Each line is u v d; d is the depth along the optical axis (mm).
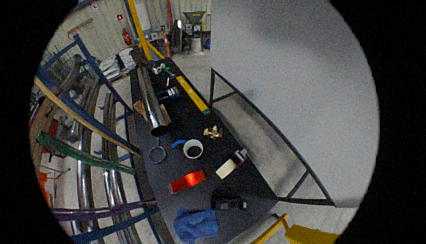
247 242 827
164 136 696
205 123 753
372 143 168
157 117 518
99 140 1500
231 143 670
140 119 773
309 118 455
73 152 352
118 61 2694
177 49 2958
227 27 643
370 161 176
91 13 1248
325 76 304
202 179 514
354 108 229
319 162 461
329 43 225
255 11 412
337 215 753
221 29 701
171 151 641
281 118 635
